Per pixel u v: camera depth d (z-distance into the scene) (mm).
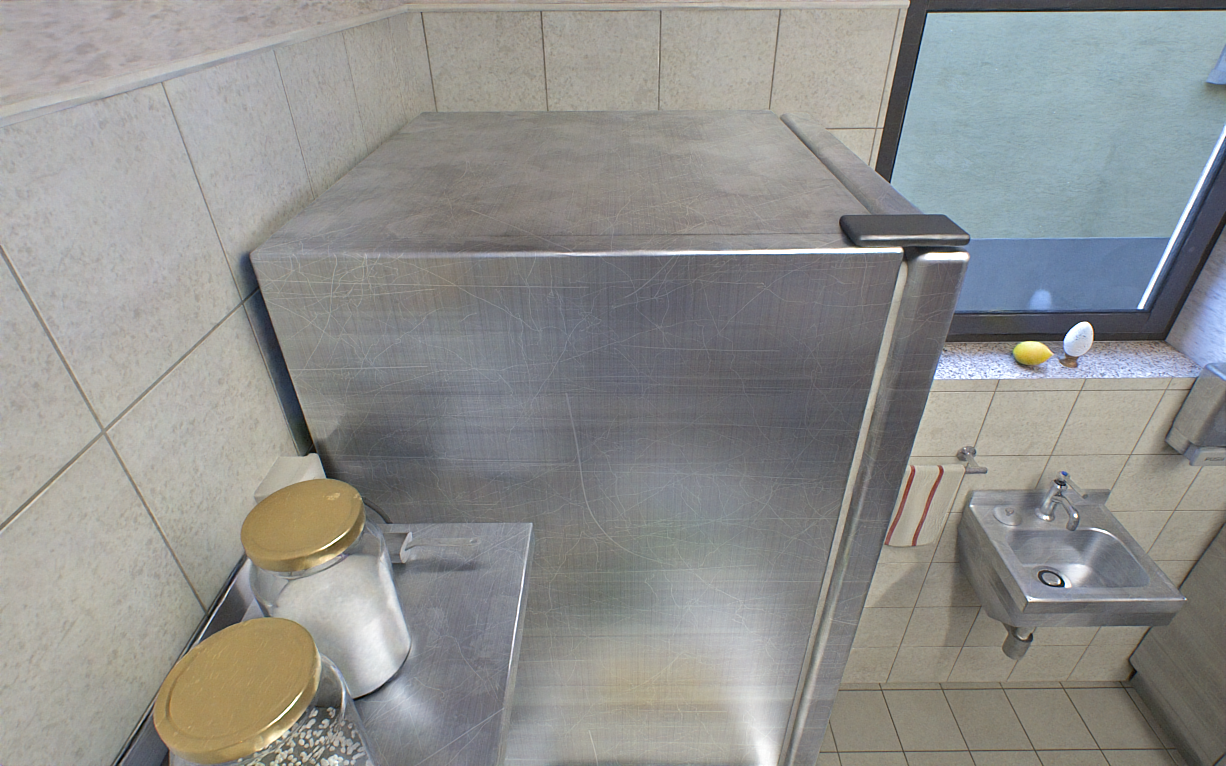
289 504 497
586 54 1154
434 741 517
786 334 633
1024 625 1542
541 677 946
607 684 957
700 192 724
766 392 671
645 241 602
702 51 1152
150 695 503
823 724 1021
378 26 990
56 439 421
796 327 629
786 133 954
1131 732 2083
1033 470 1700
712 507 760
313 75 778
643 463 723
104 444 460
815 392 671
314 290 604
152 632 505
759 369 655
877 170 1417
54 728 418
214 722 357
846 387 668
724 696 976
